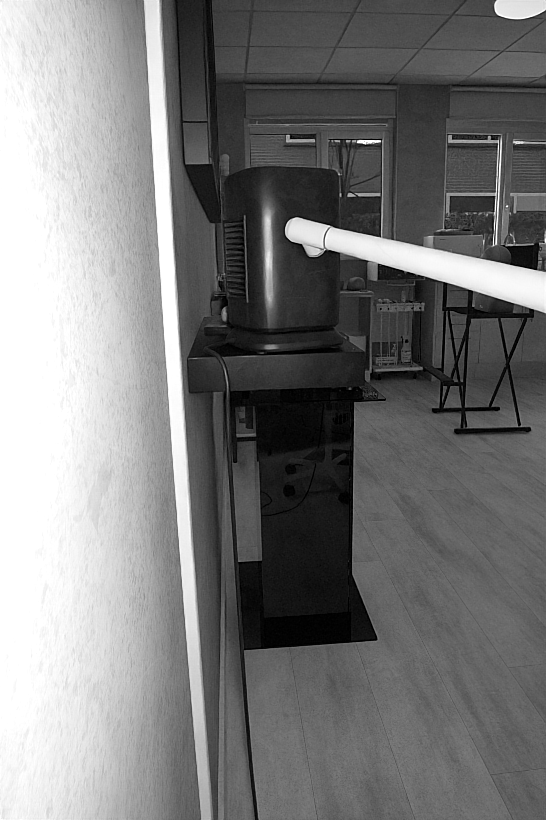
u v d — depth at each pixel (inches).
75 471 8.92
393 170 209.04
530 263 137.03
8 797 5.71
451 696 57.61
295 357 32.36
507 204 214.48
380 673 61.27
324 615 68.53
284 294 31.62
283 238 30.90
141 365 15.97
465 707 56.08
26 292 7.04
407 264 26.03
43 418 7.51
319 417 62.46
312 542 66.04
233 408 123.50
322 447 63.32
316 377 32.74
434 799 46.29
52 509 7.71
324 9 136.52
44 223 7.83
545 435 140.47
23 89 7.09
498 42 158.87
